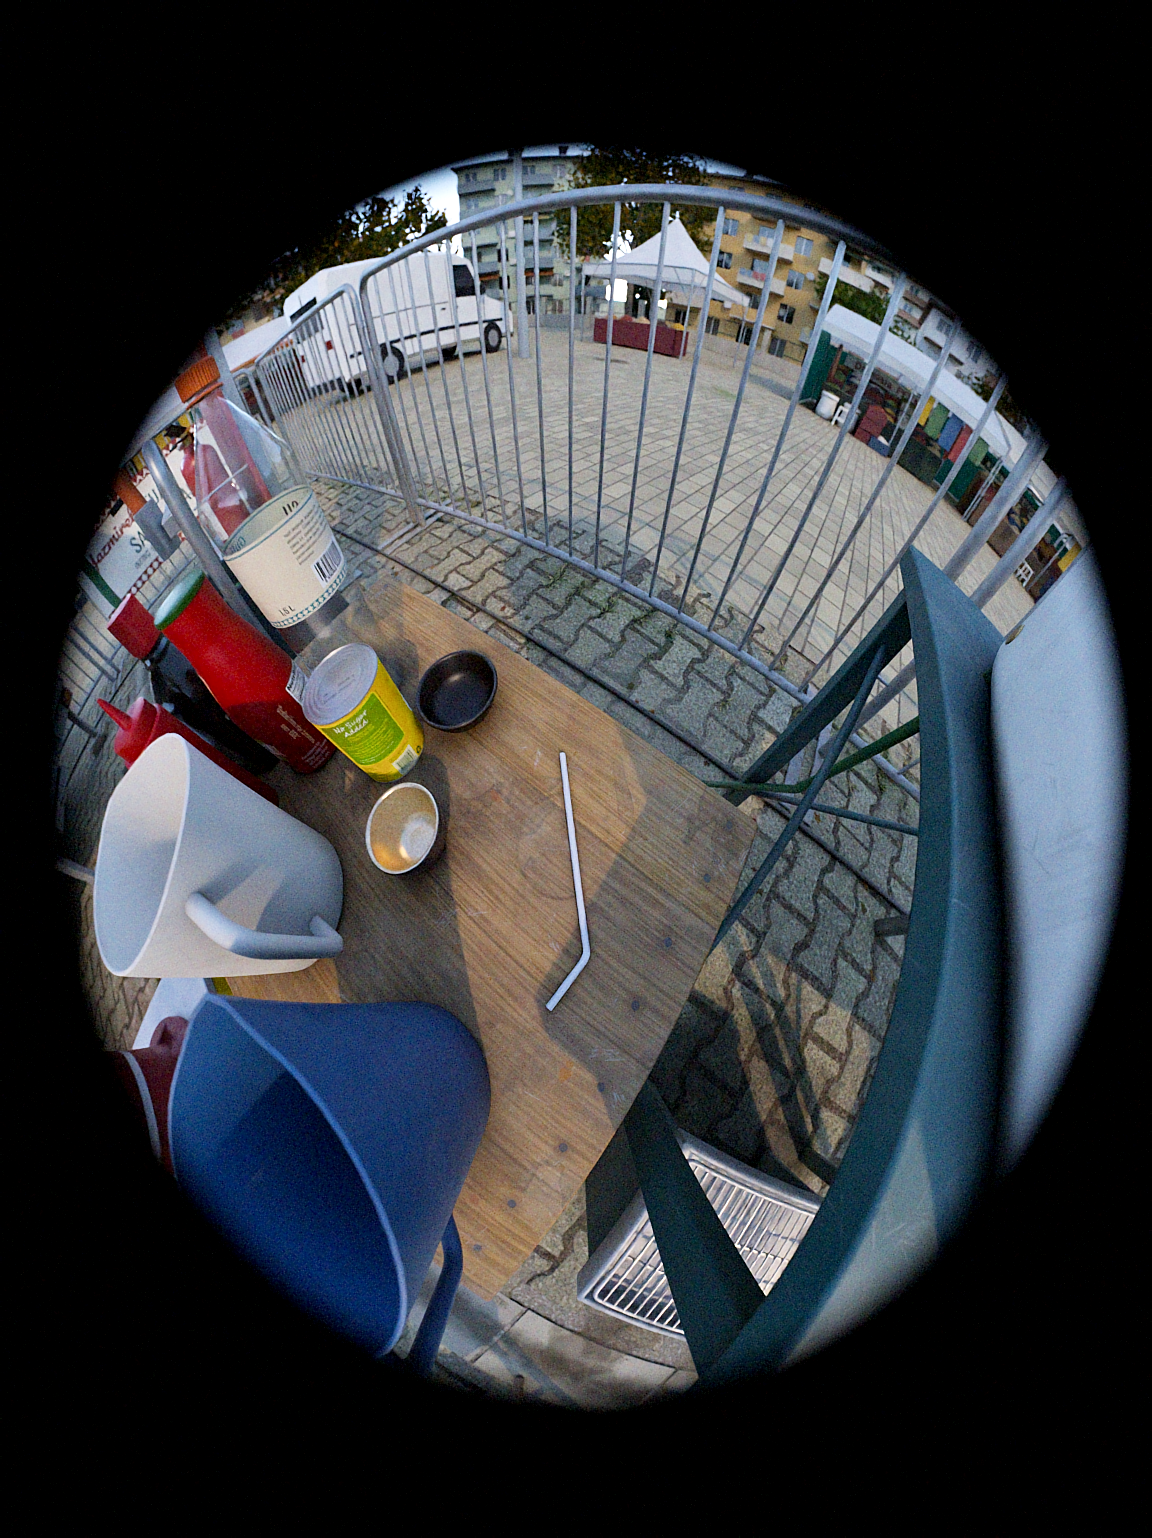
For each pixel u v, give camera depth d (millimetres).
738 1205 315
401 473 1192
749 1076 614
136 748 113
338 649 230
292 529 155
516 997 229
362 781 291
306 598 192
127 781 102
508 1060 210
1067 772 61
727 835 290
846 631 664
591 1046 218
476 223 299
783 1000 689
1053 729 73
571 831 278
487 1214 157
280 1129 102
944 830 121
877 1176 61
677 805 299
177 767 134
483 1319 325
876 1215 50
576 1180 174
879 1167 63
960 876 103
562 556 1079
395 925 242
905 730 286
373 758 253
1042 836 70
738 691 1064
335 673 219
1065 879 53
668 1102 597
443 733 317
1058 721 70
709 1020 670
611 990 235
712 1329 62
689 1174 199
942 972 88
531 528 1412
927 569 238
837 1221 60
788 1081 604
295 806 274
